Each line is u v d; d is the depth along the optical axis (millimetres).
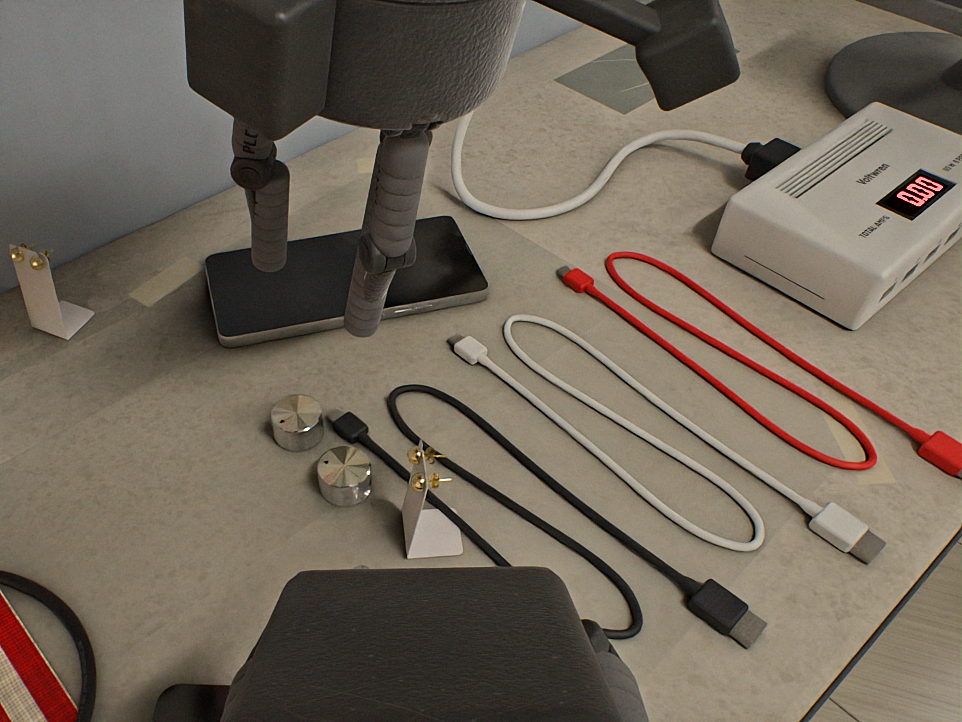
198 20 201
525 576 91
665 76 242
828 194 478
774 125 605
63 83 450
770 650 341
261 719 64
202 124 523
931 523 381
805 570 365
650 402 431
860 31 701
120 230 528
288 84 202
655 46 236
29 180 469
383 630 78
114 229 525
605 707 64
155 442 416
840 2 738
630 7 237
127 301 486
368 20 204
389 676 70
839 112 616
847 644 343
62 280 499
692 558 370
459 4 204
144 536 380
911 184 484
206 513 388
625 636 343
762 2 739
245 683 71
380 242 272
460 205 545
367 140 597
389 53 211
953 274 495
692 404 429
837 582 361
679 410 427
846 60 646
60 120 461
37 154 463
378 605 84
